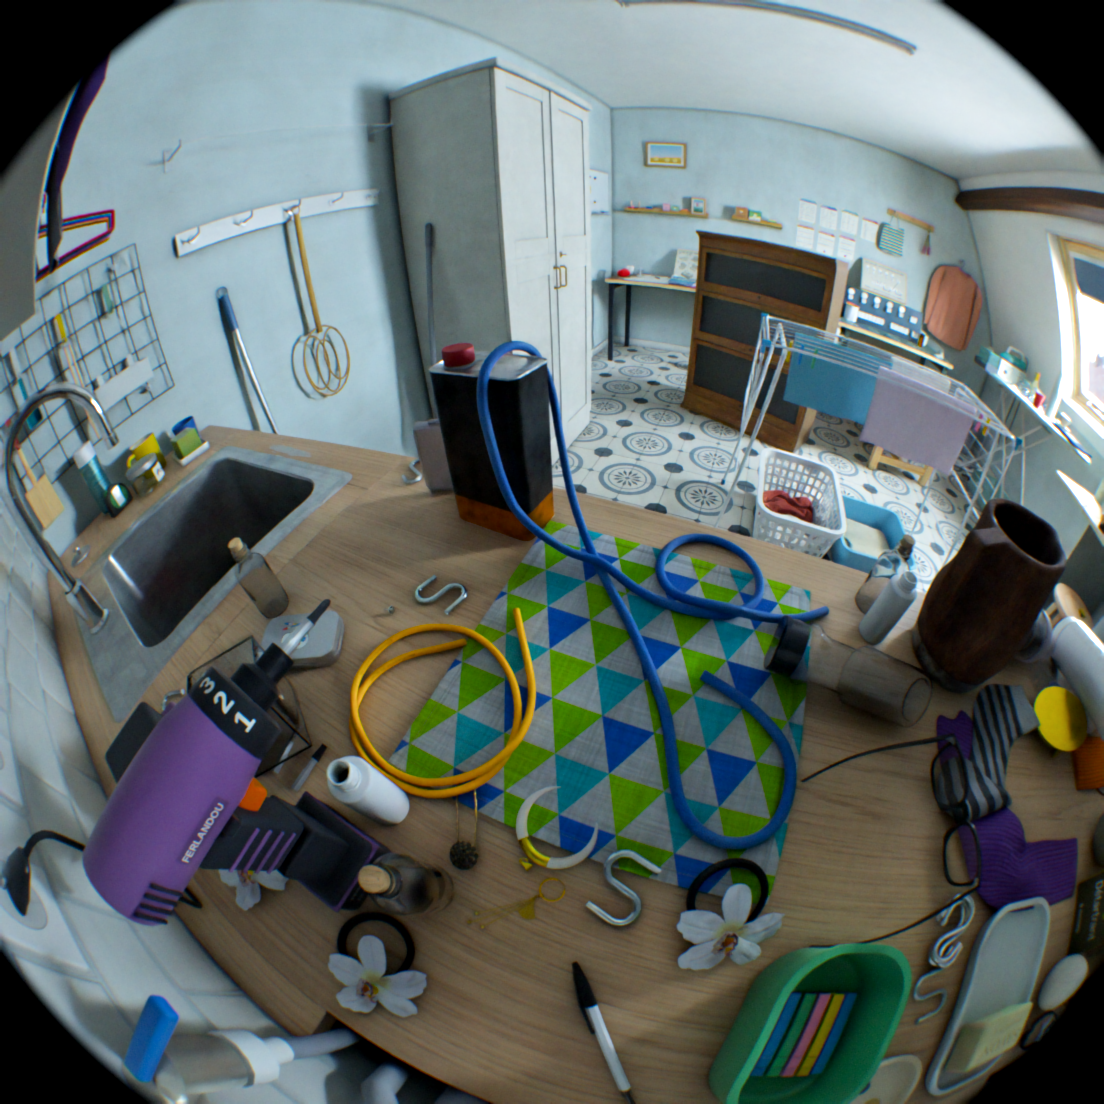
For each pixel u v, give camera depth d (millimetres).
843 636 365
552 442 2127
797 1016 124
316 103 623
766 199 2358
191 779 108
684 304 3382
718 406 2585
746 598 403
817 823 243
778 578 425
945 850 189
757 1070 97
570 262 1680
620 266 3357
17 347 246
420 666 364
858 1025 99
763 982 151
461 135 923
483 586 432
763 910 203
